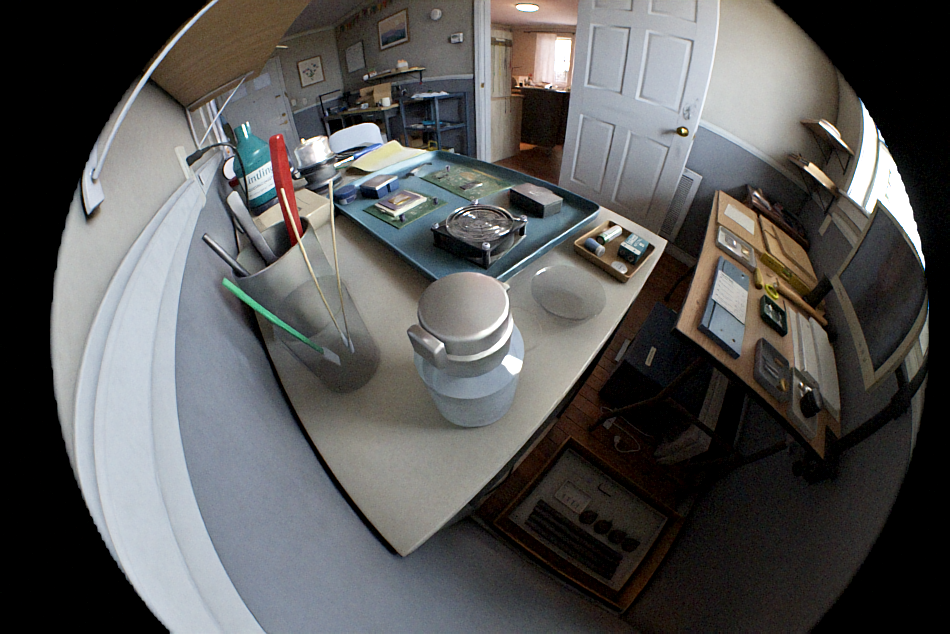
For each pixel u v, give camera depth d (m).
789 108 0.425
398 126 2.748
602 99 1.201
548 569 0.707
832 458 0.197
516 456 0.551
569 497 0.819
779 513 0.301
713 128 0.906
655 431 0.959
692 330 0.397
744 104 0.651
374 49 1.893
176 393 0.061
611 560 0.658
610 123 1.286
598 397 1.106
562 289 0.278
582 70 1.137
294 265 0.186
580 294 0.274
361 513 0.167
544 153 2.914
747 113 0.677
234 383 0.127
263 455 0.107
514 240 0.313
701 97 0.724
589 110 1.330
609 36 0.818
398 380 0.218
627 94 1.051
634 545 0.663
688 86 0.735
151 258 0.056
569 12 2.064
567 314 0.258
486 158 2.392
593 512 0.768
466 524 0.553
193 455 0.053
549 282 0.283
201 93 0.154
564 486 0.853
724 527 0.470
